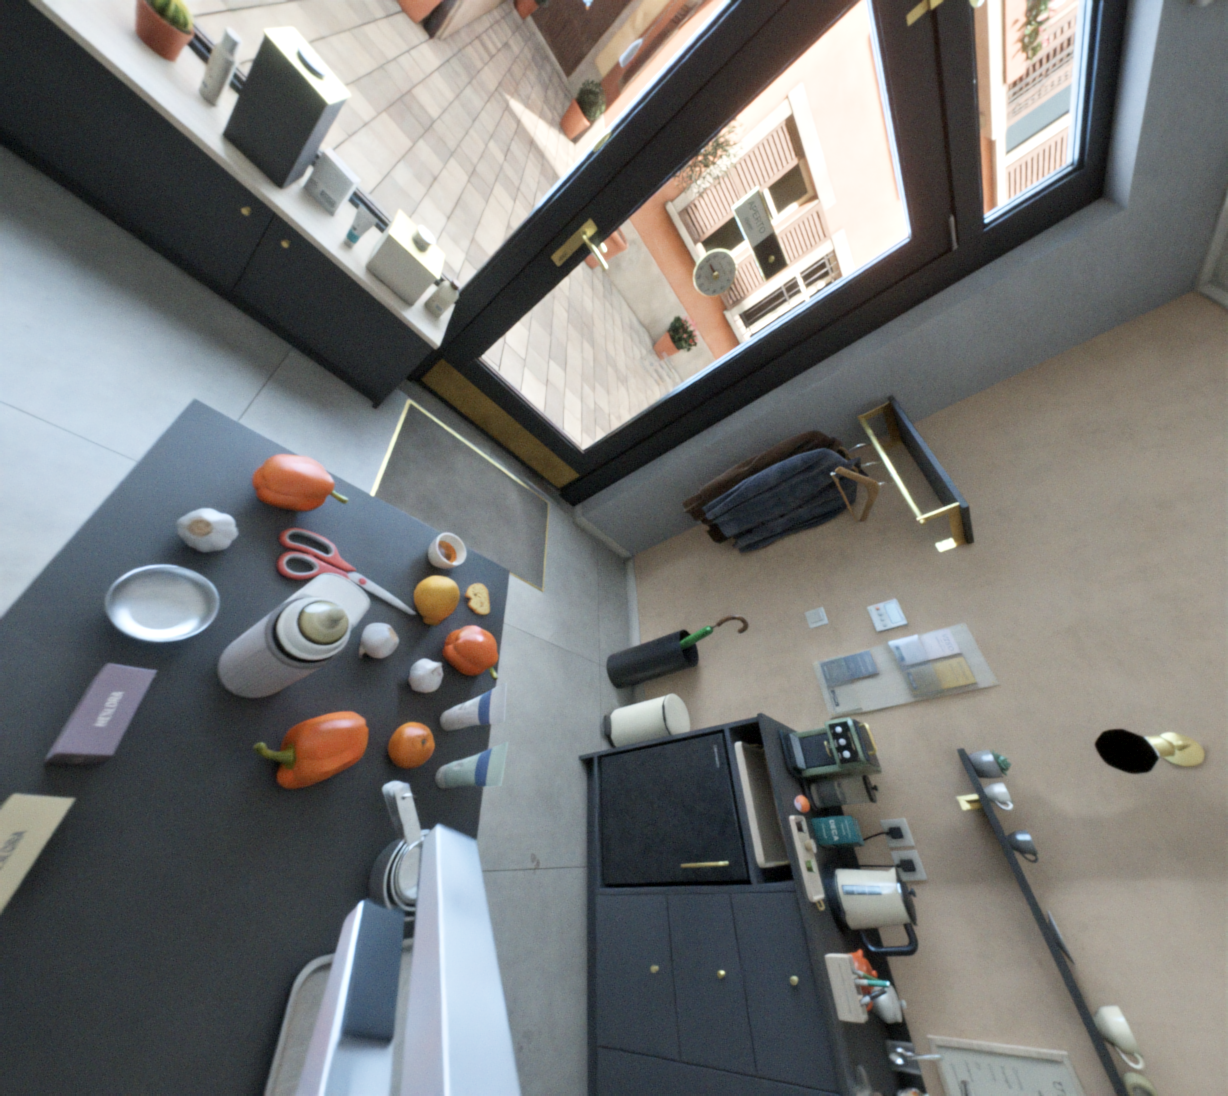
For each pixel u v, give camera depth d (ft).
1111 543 5.120
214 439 1.899
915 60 4.264
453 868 0.407
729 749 5.222
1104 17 4.061
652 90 4.360
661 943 4.742
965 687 5.321
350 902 1.661
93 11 3.375
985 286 5.616
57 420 3.425
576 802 6.168
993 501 6.064
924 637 5.753
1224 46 3.975
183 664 1.544
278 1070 1.314
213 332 4.648
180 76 3.780
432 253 4.933
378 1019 0.368
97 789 1.291
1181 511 4.881
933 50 4.216
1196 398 5.232
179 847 1.374
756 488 6.670
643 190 4.994
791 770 4.997
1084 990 3.902
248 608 1.761
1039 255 5.353
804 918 4.043
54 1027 1.097
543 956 4.912
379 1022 0.367
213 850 1.430
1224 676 4.198
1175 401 5.339
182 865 1.365
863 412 7.086
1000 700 5.103
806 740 5.317
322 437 5.195
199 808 1.441
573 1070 4.690
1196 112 4.328
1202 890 3.766
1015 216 5.311
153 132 3.717
